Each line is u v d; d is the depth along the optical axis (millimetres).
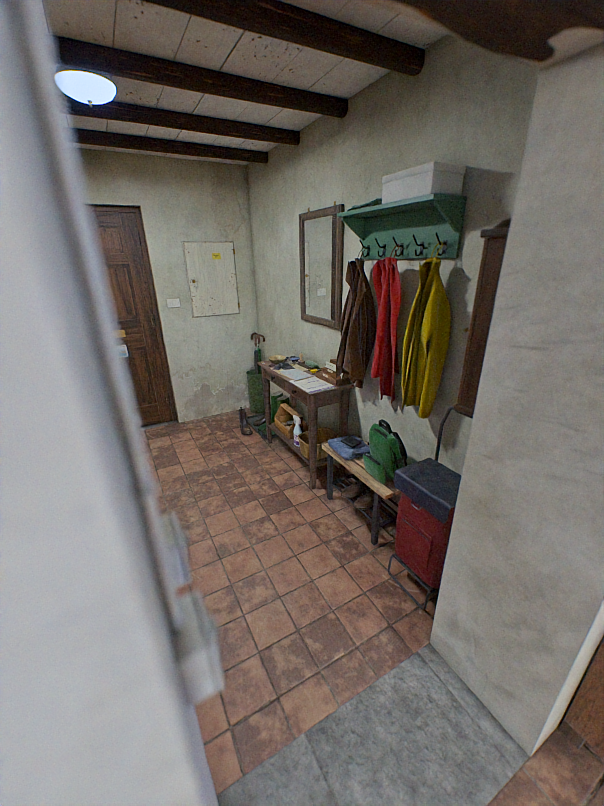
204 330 3562
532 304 900
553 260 839
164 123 2028
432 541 1585
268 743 1257
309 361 2857
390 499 2277
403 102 1626
